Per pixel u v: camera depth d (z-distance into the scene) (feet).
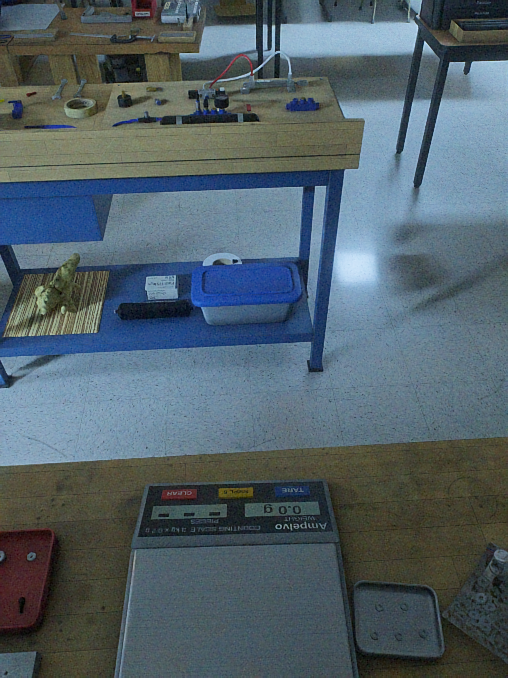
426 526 2.412
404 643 2.075
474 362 7.052
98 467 2.633
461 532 2.392
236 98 5.530
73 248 8.843
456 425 6.368
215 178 5.036
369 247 8.801
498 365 7.013
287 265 6.623
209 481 2.576
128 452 6.146
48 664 2.046
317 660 1.832
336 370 6.975
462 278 8.238
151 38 8.583
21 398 6.697
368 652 2.020
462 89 13.238
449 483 2.559
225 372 6.966
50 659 2.058
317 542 2.157
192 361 7.102
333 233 5.507
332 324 7.564
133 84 5.806
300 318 6.697
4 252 7.102
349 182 10.225
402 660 2.047
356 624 2.087
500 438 2.731
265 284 6.372
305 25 16.778
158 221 9.367
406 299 7.916
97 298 6.972
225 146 4.687
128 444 6.220
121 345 6.464
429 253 8.678
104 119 5.209
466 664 2.036
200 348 7.264
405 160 10.798
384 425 6.376
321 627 1.904
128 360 7.123
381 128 11.794
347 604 1.998
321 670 1.812
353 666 1.855
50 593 2.225
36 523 2.436
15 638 2.109
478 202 9.709
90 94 5.777
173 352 7.216
